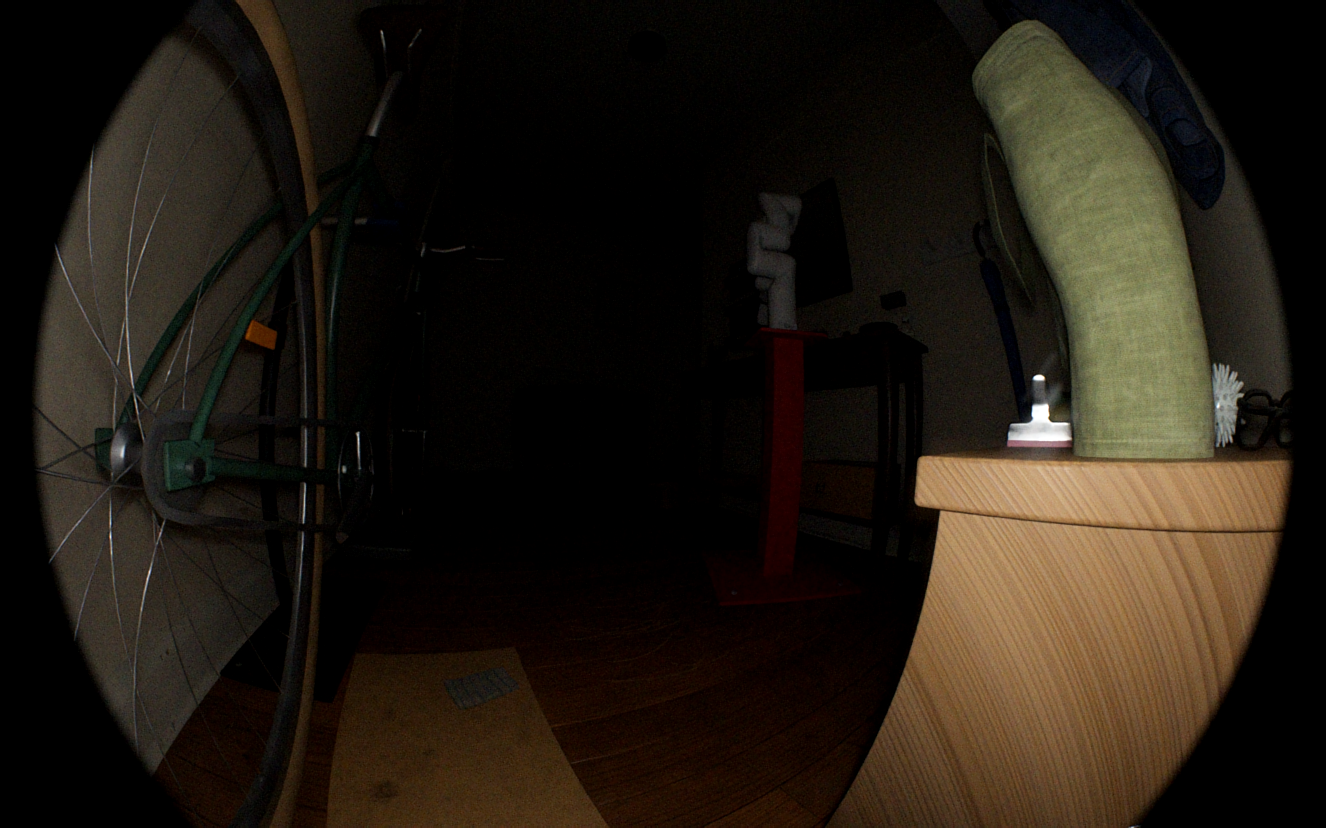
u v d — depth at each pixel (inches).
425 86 34.48
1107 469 2.76
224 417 4.95
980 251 31.53
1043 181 3.97
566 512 71.92
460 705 14.59
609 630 27.92
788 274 41.87
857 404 54.08
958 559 5.60
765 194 42.85
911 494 40.29
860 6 30.85
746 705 17.96
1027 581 4.03
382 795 6.07
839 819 5.41
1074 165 2.89
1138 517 2.00
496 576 36.46
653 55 49.34
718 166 92.11
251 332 7.11
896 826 3.77
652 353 149.97
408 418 84.15
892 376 36.34
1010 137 4.42
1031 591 3.89
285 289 16.61
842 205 54.96
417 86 13.21
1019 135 4.07
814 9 35.42
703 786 11.20
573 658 23.00
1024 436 10.79
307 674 7.58
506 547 46.85
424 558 37.29
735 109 71.97
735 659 23.67
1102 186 2.38
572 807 9.20
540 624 27.58
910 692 5.63
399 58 10.05
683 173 103.39
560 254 131.37
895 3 26.50
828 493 44.34
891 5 27.46
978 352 35.37
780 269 42.25
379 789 6.33
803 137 61.47
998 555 4.77
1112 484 2.62
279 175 5.99
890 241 46.94
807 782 10.56
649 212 129.07
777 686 19.71
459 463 112.28
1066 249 3.99
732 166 85.84
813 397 62.81
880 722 13.86
